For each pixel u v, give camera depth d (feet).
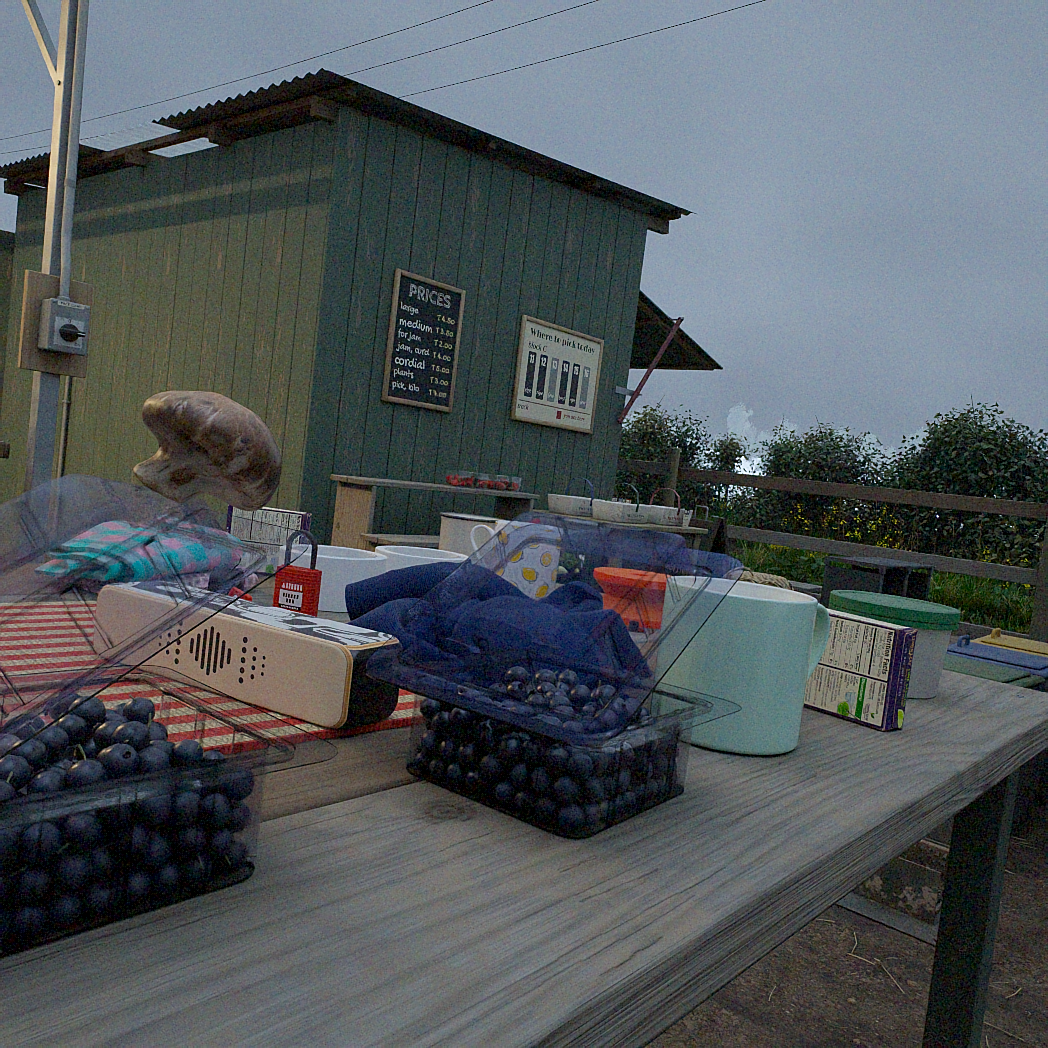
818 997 5.818
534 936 0.967
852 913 7.075
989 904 2.672
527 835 1.229
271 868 1.049
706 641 1.728
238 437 0.862
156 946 0.868
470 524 3.707
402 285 12.329
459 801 1.321
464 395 13.559
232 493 0.904
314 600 2.360
